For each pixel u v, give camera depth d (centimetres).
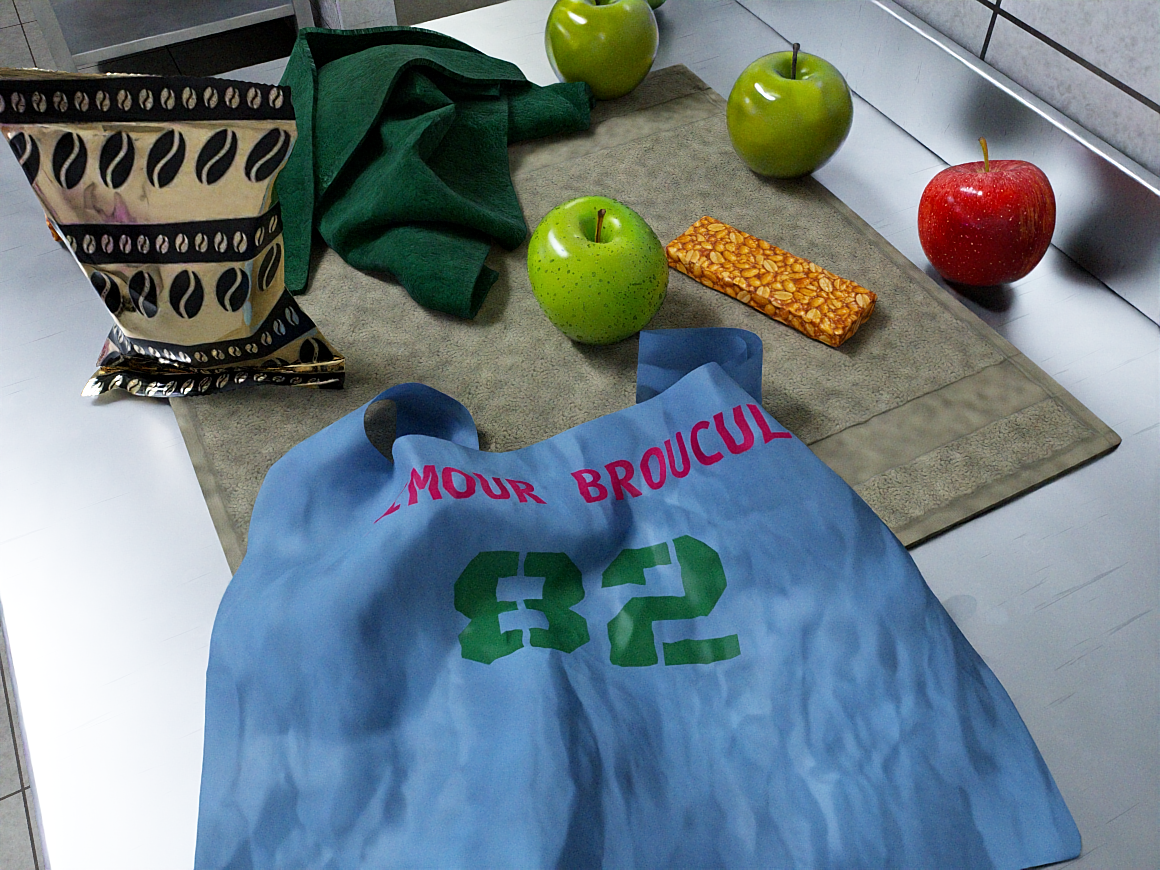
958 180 57.7
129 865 40.2
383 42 73.0
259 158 46.6
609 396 55.7
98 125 46.0
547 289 54.1
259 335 52.7
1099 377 56.9
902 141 71.8
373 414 54.9
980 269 58.1
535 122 70.1
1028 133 62.8
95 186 47.3
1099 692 44.7
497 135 68.7
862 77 74.4
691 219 65.7
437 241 60.3
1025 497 51.6
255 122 45.6
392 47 66.6
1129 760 42.7
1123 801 41.6
